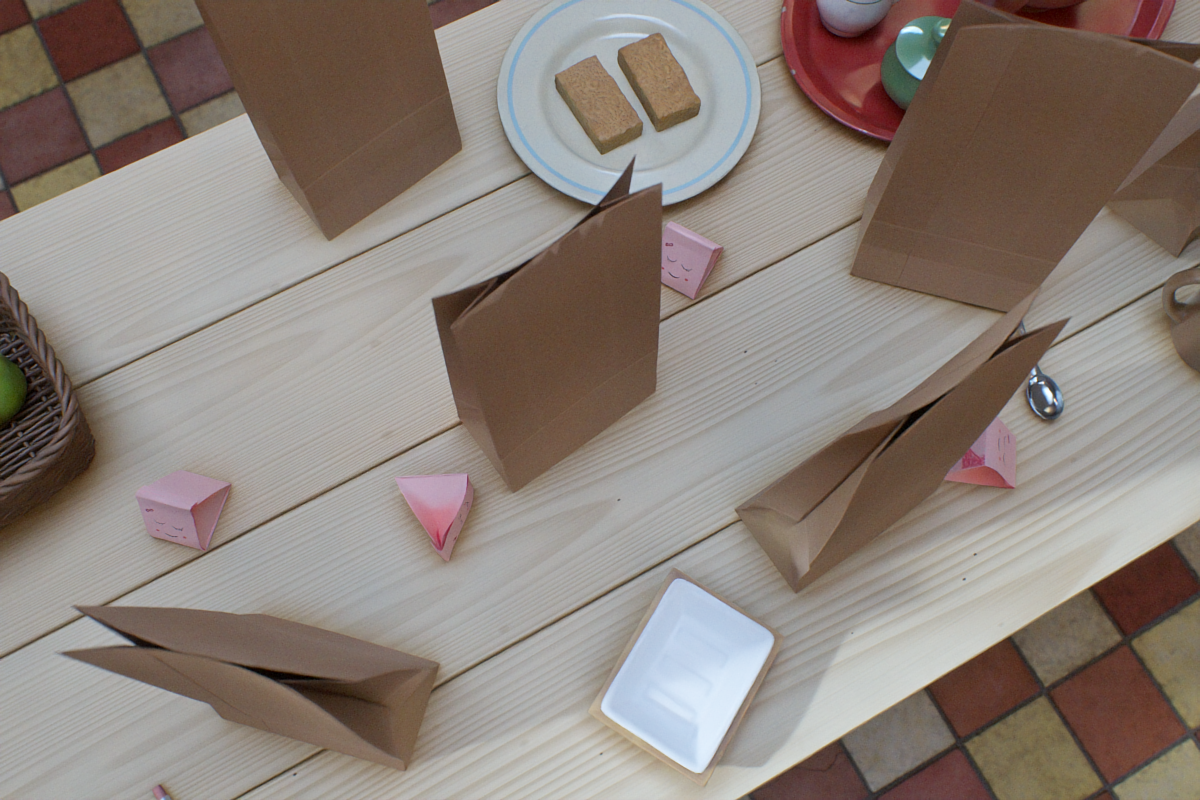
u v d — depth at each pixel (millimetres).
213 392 860
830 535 661
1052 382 863
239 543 821
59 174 1807
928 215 809
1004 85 683
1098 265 906
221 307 884
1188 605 1595
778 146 940
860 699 789
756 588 814
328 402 859
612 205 605
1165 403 866
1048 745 1526
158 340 874
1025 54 659
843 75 963
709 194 924
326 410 856
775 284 897
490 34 975
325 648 689
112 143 1831
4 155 1817
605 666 794
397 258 901
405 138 878
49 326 877
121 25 1905
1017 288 858
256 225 909
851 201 923
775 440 853
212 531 823
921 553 824
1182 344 869
